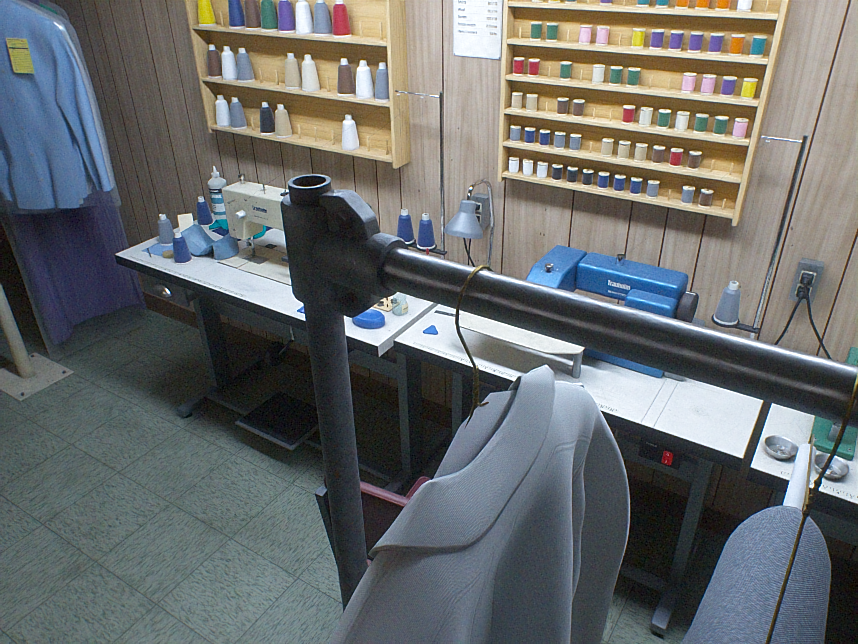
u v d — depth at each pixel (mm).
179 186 3067
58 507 2449
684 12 1611
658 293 1746
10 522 2391
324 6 2154
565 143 1966
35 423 2863
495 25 1932
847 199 1650
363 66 2171
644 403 1685
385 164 2373
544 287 365
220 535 2325
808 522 470
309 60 2282
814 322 1821
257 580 2164
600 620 866
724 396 1703
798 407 304
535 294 362
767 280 1739
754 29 1588
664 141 1812
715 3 1608
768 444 1536
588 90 1862
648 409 1665
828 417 300
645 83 1773
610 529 772
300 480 2546
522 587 572
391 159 2240
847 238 1688
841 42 1519
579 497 672
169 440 2755
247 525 2361
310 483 2531
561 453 524
